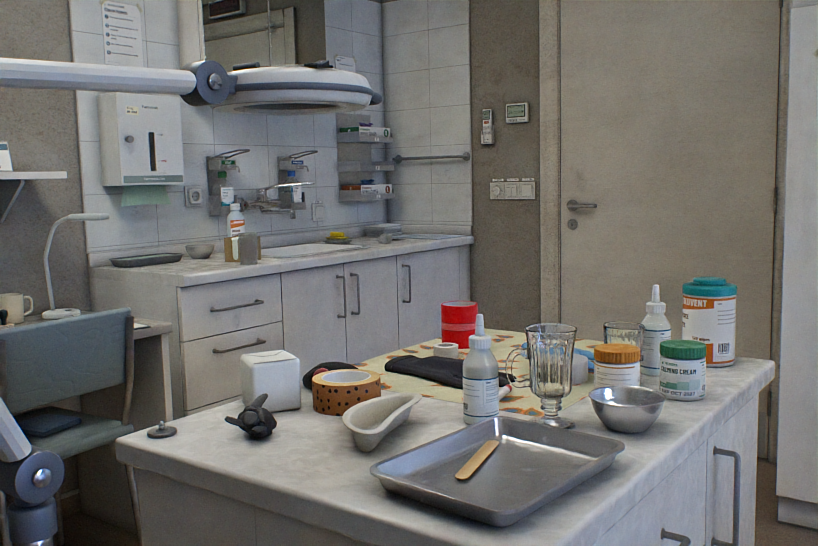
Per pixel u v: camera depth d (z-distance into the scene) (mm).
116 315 2240
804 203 2466
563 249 3665
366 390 1270
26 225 2693
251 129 3459
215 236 3330
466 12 3827
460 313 1716
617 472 997
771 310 3158
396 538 872
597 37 3459
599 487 951
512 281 3848
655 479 1031
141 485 1189
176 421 1257
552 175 3647
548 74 3602
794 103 2453
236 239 2931
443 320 1741
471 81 3863
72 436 2231
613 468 1011
